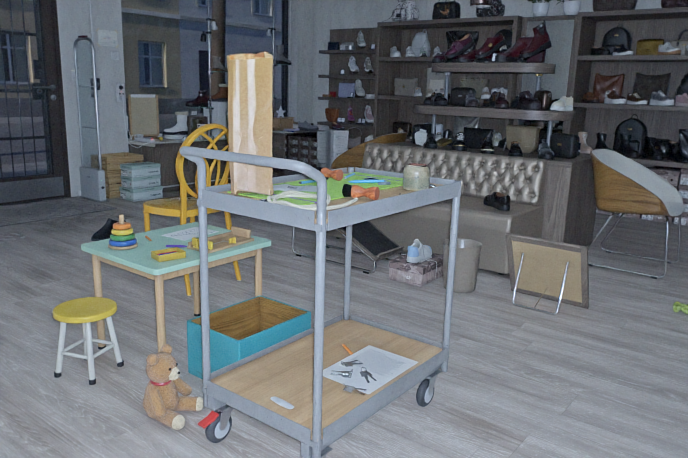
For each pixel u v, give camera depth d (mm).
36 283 3366
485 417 2117
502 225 3623
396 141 5129
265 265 3823
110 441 1913
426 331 2854
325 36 8092
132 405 2129
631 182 3721
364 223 3966
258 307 2630
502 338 2798
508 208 3729
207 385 1872
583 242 4431
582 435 2023
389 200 1696
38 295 3181
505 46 6246
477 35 6628
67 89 5656
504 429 2045
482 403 2211
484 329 2898
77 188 5891
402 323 2943
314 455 1624
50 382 2274
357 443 1941
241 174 1713
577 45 5664
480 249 3385
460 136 4514
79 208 5328
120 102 6105
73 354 2284
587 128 6181
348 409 1761
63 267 3666
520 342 2759
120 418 2045
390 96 7027
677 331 2941
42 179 5608
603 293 3471
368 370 2006
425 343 2233
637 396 2295
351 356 2106
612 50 5751
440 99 4540
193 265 2292
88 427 1987
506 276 3738
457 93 4693
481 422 2084
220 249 2437
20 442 1895
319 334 1544
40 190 5609
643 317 3114
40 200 5630
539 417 2127
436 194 1908
